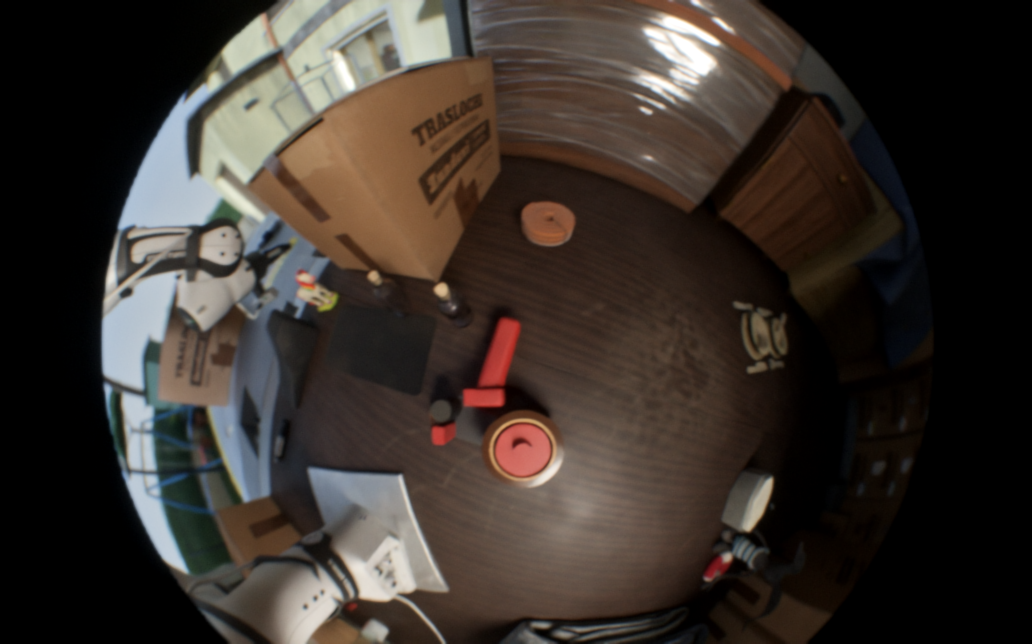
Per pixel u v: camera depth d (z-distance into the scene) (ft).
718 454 0.790
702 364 0.946
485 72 0.487
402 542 0.659
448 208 0.901
